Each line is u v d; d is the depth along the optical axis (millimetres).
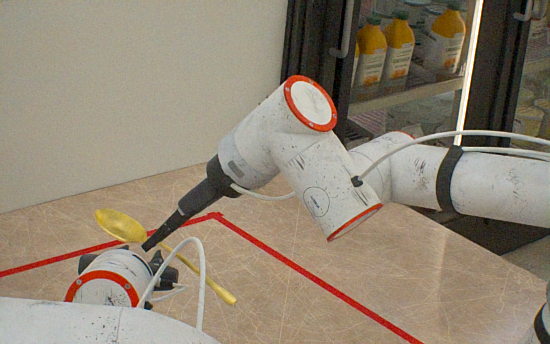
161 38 2440
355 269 2259
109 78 2390
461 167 1387
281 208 2474
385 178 1432
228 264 2233
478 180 1368
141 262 1320
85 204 2409
